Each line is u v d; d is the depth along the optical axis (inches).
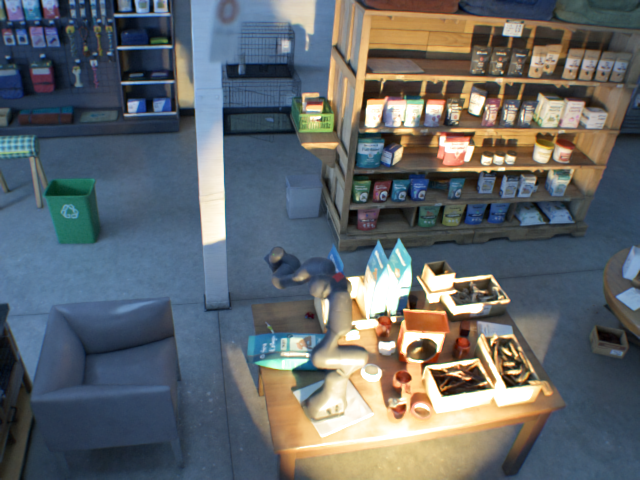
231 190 217.42
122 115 252.44
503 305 126.84
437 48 171.10
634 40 170.26
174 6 238.99
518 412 105.91
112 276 170.79
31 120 236.97
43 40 228.25
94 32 236.71
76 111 253.31
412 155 185.92
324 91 279.28
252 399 137.95
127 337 120.96
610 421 139.49
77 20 231.94
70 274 169.75
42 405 98.84
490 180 193.79
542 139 191.49
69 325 117.29
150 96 260.36
